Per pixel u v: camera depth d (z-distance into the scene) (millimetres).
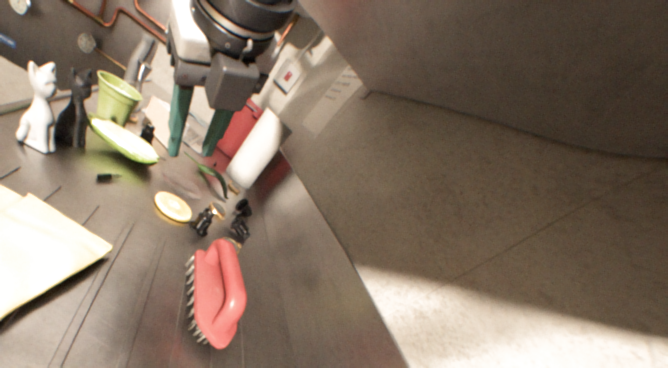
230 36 123
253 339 353
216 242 303
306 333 389
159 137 565
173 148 247
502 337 188
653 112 121
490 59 178
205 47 134
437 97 297
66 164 314
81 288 229
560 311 157
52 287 211
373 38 304
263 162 720
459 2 160
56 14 733
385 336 274
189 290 309
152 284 291
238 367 302
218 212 515
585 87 135
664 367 112
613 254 140
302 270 459
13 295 170
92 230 279
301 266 467
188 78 156
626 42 112
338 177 489
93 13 744
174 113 200
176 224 400
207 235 444
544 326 164
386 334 274
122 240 297
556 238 171
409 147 351
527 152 206
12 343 167
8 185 237
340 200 457
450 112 303
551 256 172
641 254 130
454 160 279
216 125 229
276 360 359
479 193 241
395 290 297
